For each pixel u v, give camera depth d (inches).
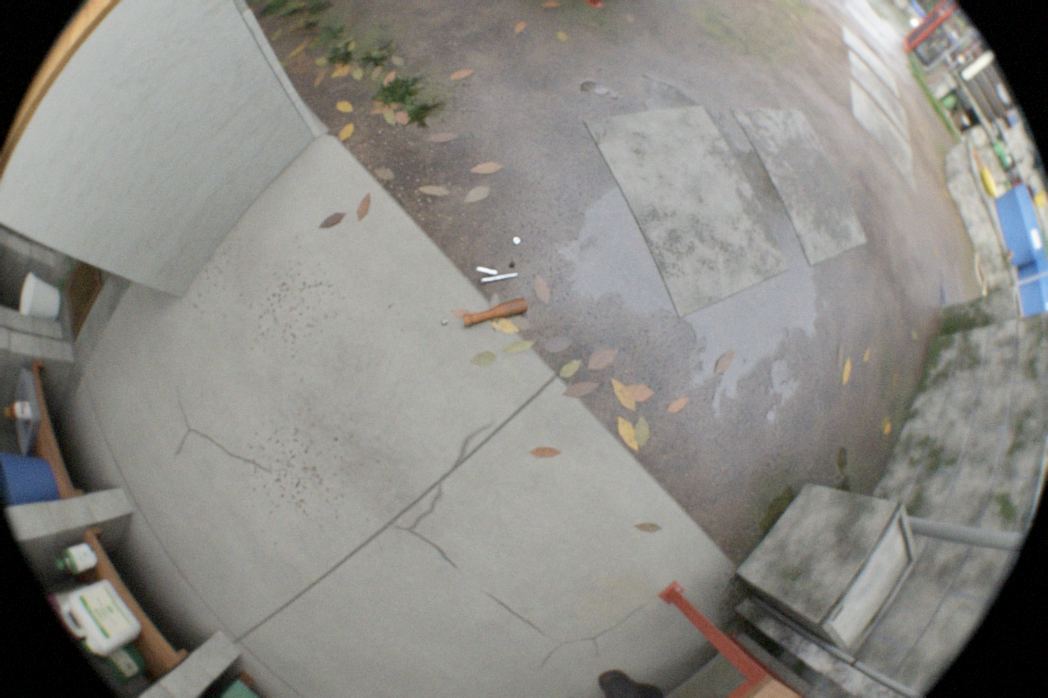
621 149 38.30
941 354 36.17
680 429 34.55
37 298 22.64
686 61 42.13
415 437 32.65
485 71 38.85
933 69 60.87
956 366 31.15
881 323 39.03
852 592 17.80
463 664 29.17
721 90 41.82
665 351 35.53
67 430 26.52
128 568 24.95
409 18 39.84
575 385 34.28
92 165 12.61
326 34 38.53
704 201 38.25
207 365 31.59
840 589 18.89
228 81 20.45
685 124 39.80
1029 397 11.95
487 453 32.94
